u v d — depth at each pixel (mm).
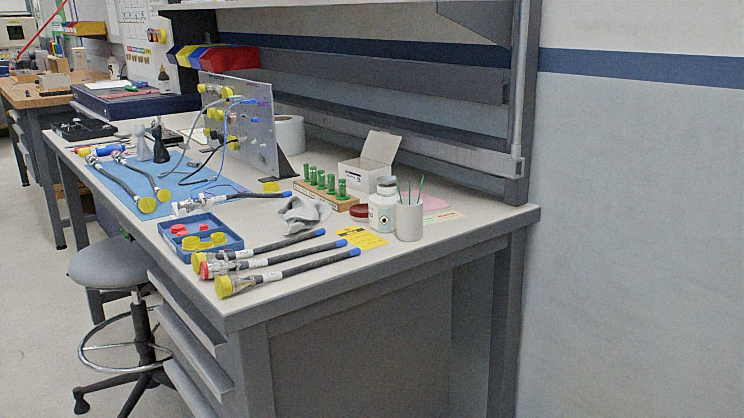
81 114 3013
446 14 1057
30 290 2898
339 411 1154
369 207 1160
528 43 1153
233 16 2353
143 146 1723
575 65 1129
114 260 1788
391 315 1173
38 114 3186
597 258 1187
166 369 1315
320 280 952
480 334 1539
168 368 1306
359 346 1141
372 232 1149
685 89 971
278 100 2044
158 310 1268
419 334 1242
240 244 1068
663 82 998
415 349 1247
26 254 3334
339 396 1143
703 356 1048
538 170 1260
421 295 1213
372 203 1145
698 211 998
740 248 955
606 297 1190
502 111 1306
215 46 2191
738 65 898
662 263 1073
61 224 3353
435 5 1404
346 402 1159
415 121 1516
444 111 1461
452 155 1338
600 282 1194
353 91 1771
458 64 1385
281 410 1061
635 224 1100
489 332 1508
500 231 1208
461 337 1607
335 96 1861
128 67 3219
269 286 936
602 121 1109
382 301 1147
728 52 905
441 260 1167
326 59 1720
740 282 967
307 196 1377
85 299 2793
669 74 987
